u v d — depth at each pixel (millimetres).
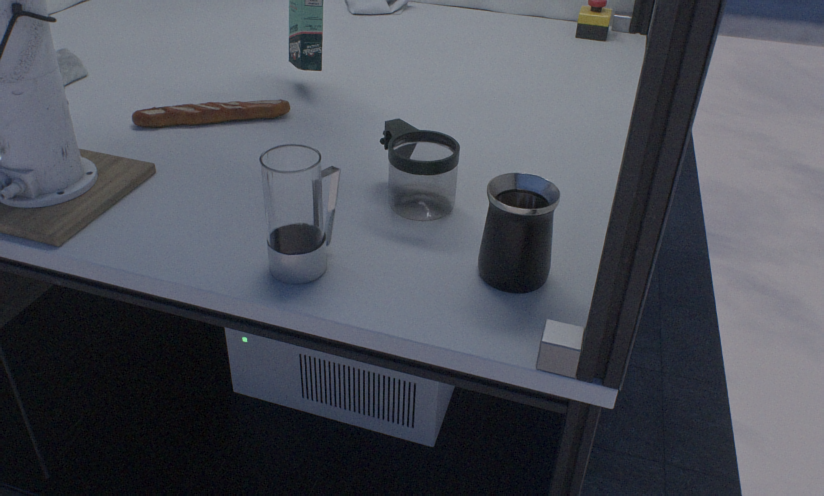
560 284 804
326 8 1687
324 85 1280
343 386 1337
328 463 1309
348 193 959
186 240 852
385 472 1296
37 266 856
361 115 1175
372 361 762
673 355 1923
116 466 1287
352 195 955
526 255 758
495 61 1418
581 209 944
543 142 1113
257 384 1413
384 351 735
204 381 1471
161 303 823
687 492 1554
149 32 1495
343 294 775
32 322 1606
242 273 800
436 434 1352
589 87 1317
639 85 523
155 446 1328
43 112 839
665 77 518
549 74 1367
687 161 2906
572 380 678
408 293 780
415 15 1664
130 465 1290
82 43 1423
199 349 1550
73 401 1413
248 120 1144
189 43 1445
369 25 1587
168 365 1506
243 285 782
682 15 493
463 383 737
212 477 1274
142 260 815
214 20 1579
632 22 1590
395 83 1300
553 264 836
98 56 1364
